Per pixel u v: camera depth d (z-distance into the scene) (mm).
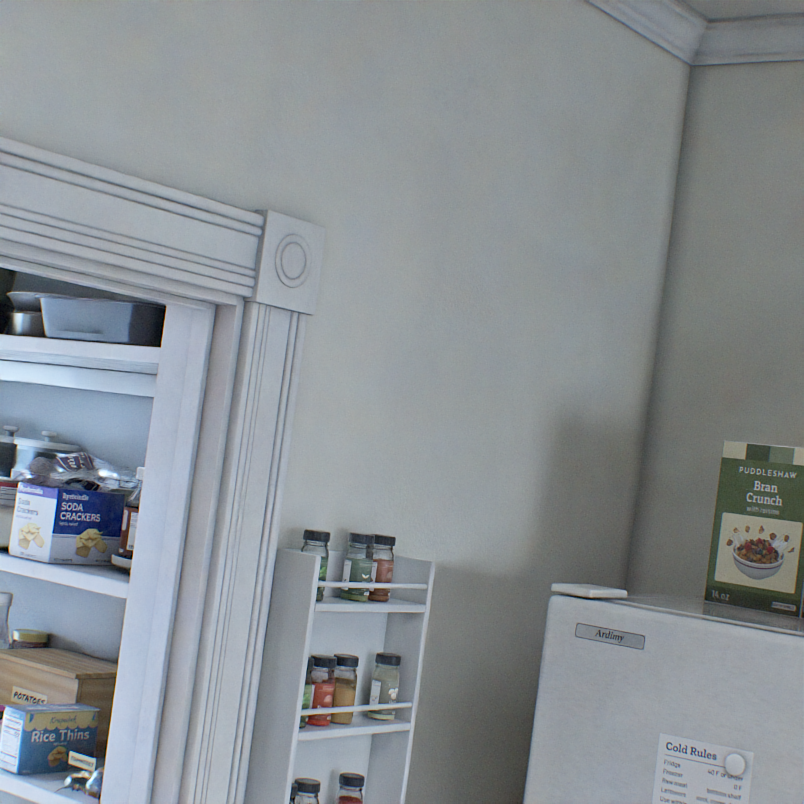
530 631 2922
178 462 2249
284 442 2303
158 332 2369
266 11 2227
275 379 2283
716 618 2365
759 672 2235
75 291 2944
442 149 2584
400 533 2578
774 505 2639
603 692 2380
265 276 2231
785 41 3084
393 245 2501
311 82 2315
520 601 2886
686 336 3178
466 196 2648
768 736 2216
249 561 2271
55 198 1936
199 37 2127
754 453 2679
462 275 2657
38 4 1909
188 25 2109
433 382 2617
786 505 2623
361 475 2485
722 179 3166
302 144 2311
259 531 2282
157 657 2233
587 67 2920
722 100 3185
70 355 2436
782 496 2631
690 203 3204
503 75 2705
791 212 3070
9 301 3056
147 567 2279
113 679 2656
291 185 2299
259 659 2296
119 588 2312
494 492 2788
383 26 2437
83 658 2766
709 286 3159
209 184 2166
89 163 1968
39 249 1941
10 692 2691
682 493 3146
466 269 2665
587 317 2992
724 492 2712
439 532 2665
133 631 2283
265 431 2276
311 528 2398
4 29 1872
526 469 2865
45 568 2414
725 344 3125
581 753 2391
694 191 3201
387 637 2555
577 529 3027
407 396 2563
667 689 2317
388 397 2523
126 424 2824
